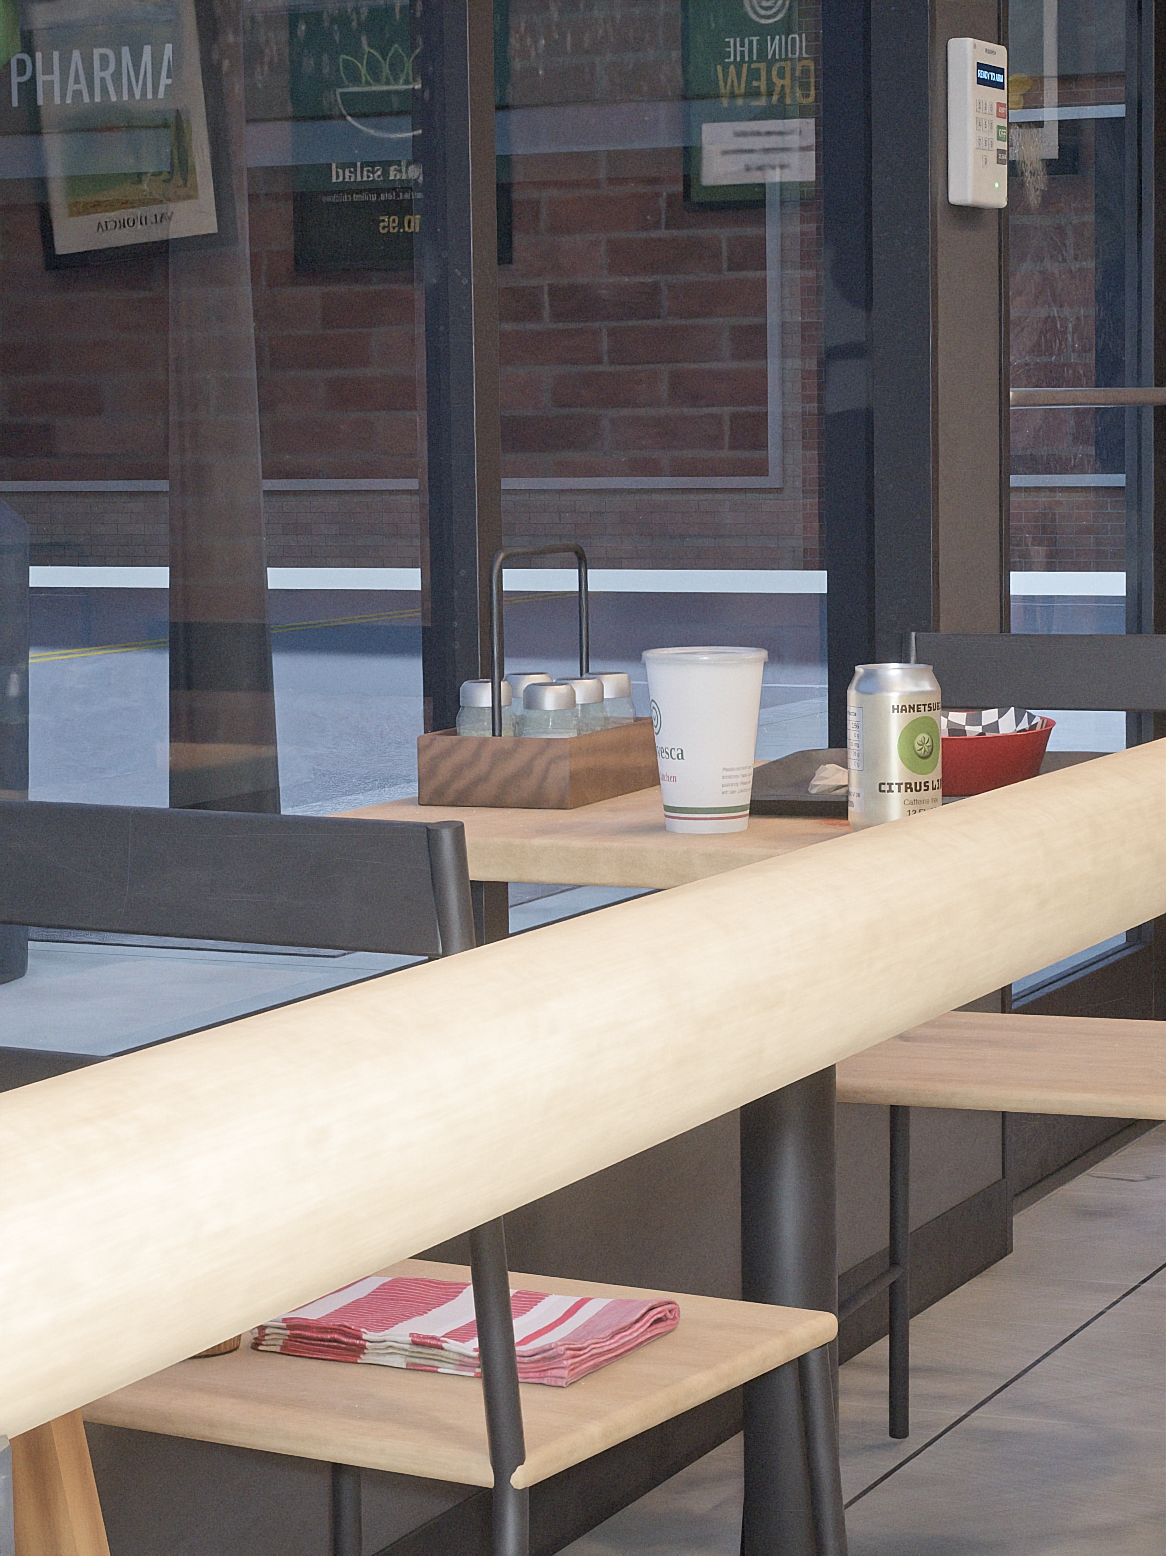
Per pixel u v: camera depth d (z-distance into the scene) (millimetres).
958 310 4328
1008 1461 3694
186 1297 473
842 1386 3985
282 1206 493
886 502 4273
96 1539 1709
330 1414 2206
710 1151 3733
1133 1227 4728
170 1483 2805
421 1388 2262
